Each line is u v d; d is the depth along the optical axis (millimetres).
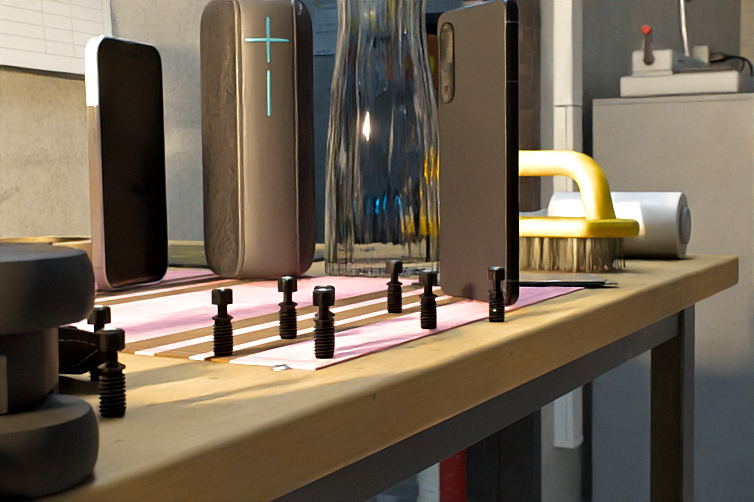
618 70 2701
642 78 2433
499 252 568
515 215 563
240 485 306
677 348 903
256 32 689
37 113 1070
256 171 693
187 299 616
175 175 1252
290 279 464
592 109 2533
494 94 567
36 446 242
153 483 274
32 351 258
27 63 1048
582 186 765
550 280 663
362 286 675
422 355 429
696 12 3382
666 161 2368
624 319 622
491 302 518
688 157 2345
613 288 659
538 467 2240
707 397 2355
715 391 2346
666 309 701
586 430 2540
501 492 2253
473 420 528
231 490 303
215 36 701
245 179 694
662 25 3045
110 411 325
